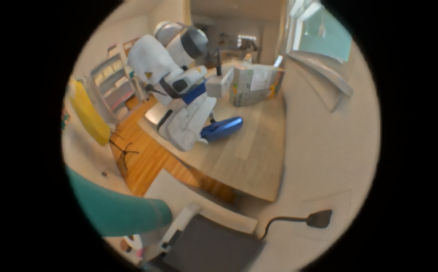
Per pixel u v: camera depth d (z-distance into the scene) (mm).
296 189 146
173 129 168
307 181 124
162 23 177
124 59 1009
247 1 764
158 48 115
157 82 140
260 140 320
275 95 496
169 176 290
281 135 333
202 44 169
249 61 1045
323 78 119
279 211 154
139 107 1779
